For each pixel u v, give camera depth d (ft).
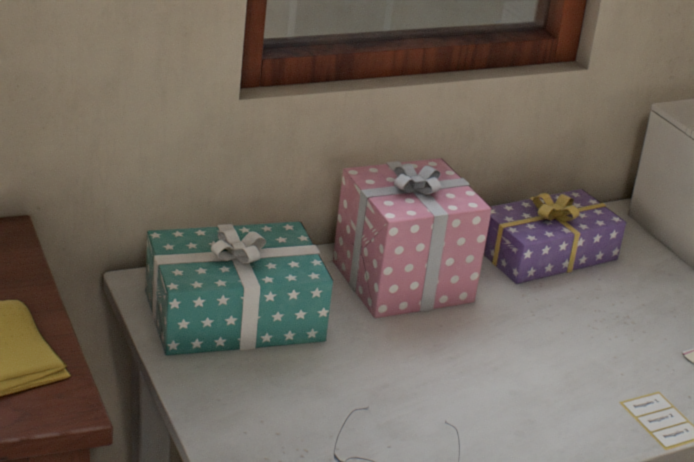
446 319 5.605
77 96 5.358
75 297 5.717
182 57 5.511
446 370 5.224
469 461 4.654
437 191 5.696
